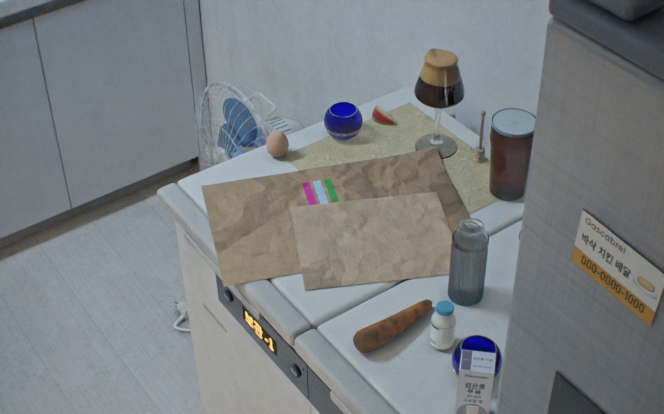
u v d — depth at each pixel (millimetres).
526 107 2014
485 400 1436
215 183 1919
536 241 879
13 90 2859
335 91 2617
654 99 702
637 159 739
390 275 1724
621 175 760
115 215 3338
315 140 2022
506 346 983
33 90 2899
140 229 3284
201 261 1941
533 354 948
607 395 876
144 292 3063
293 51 2721
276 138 1942
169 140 3301
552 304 894
